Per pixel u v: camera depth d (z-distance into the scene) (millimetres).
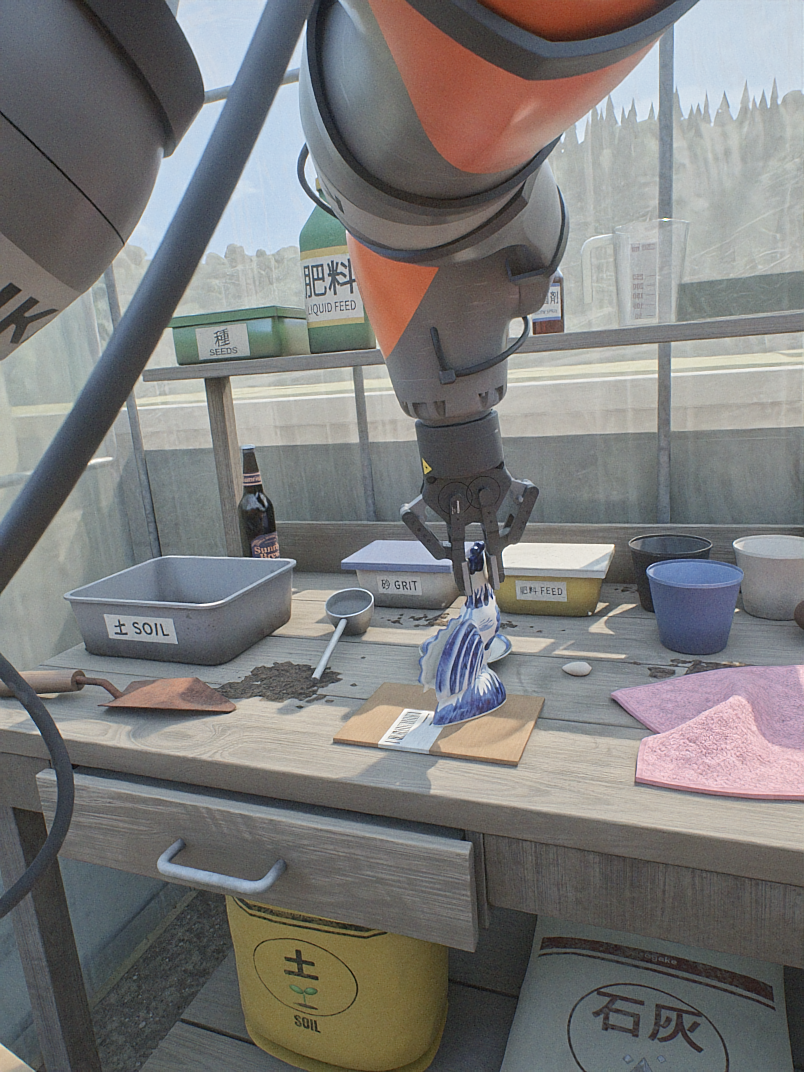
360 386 1237
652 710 691
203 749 692
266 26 99
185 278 103
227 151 100
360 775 627
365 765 643
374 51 246
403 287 549
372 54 251
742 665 784
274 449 1445
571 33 198
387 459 1362
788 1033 969
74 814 727
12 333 209
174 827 680
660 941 1107
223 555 1551
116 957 1493
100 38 175
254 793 662
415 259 418
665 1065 908
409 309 557
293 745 687
